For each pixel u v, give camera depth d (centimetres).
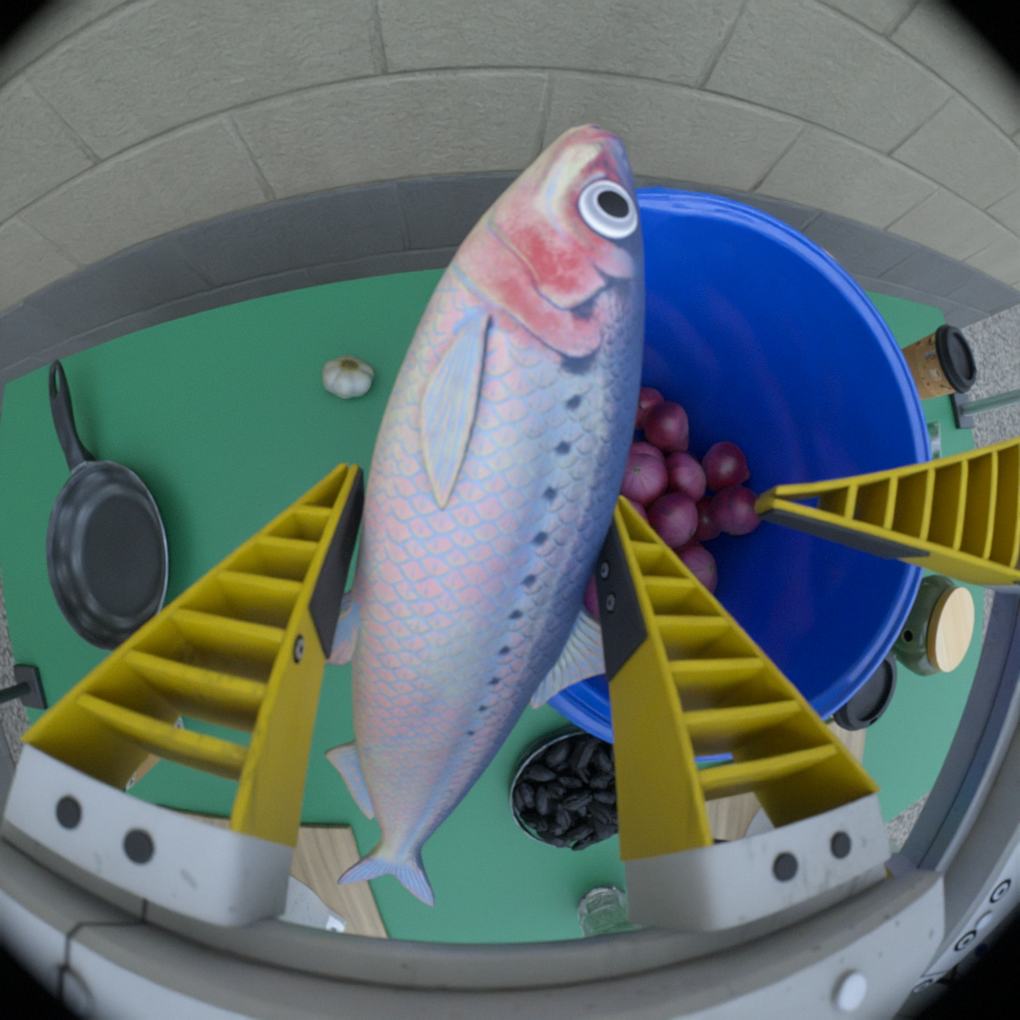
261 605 7.0
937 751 45.0
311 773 39.5
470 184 59.7
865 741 44.0
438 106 43.0
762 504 8.3
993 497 5.8
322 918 34.9
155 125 32.4
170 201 46.6
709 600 7.8
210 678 5.1
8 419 38.8
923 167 41.7
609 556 9.2
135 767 5.5
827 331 21.4
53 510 35.4
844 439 23.8
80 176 33.8
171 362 41.4
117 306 66.9
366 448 42.4
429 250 77.4
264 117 38.2
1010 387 139.5
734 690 7.4
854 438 22.9
